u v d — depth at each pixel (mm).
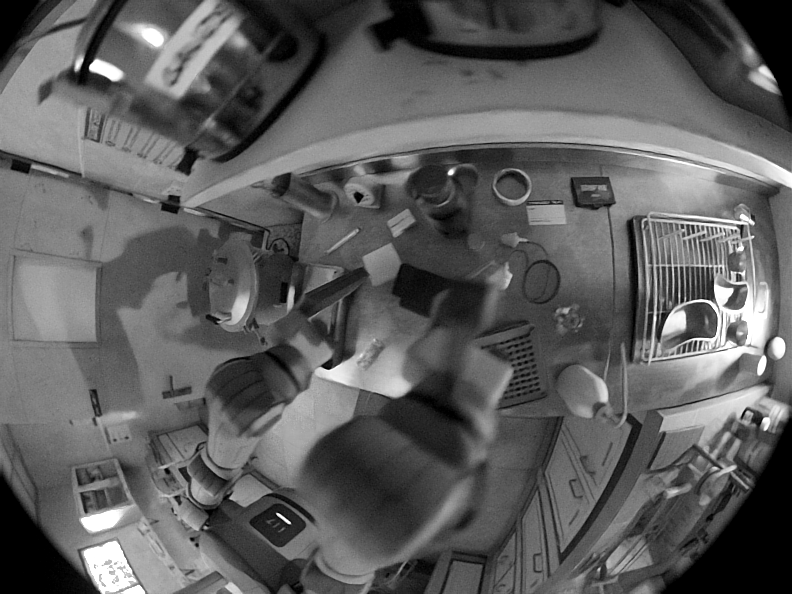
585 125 77
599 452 441
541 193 423
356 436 97
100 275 537
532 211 428
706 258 213
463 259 481
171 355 823
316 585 114
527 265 424
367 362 536
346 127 123
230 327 719
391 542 51
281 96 143
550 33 61
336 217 628
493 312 109
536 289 411
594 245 365
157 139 368
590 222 372
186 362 892
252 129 153
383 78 118
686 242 249
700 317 197
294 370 239
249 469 1821
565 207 398
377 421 114
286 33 111
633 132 66
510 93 86
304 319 305
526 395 346
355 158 550
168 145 404
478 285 105
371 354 538
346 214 616
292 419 1676
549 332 388
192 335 951
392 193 568
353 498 69
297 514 431
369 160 537
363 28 137
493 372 156
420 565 982
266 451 1789
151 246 774
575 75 71
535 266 417
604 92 64
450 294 114
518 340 370
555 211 407
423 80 106
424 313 439
